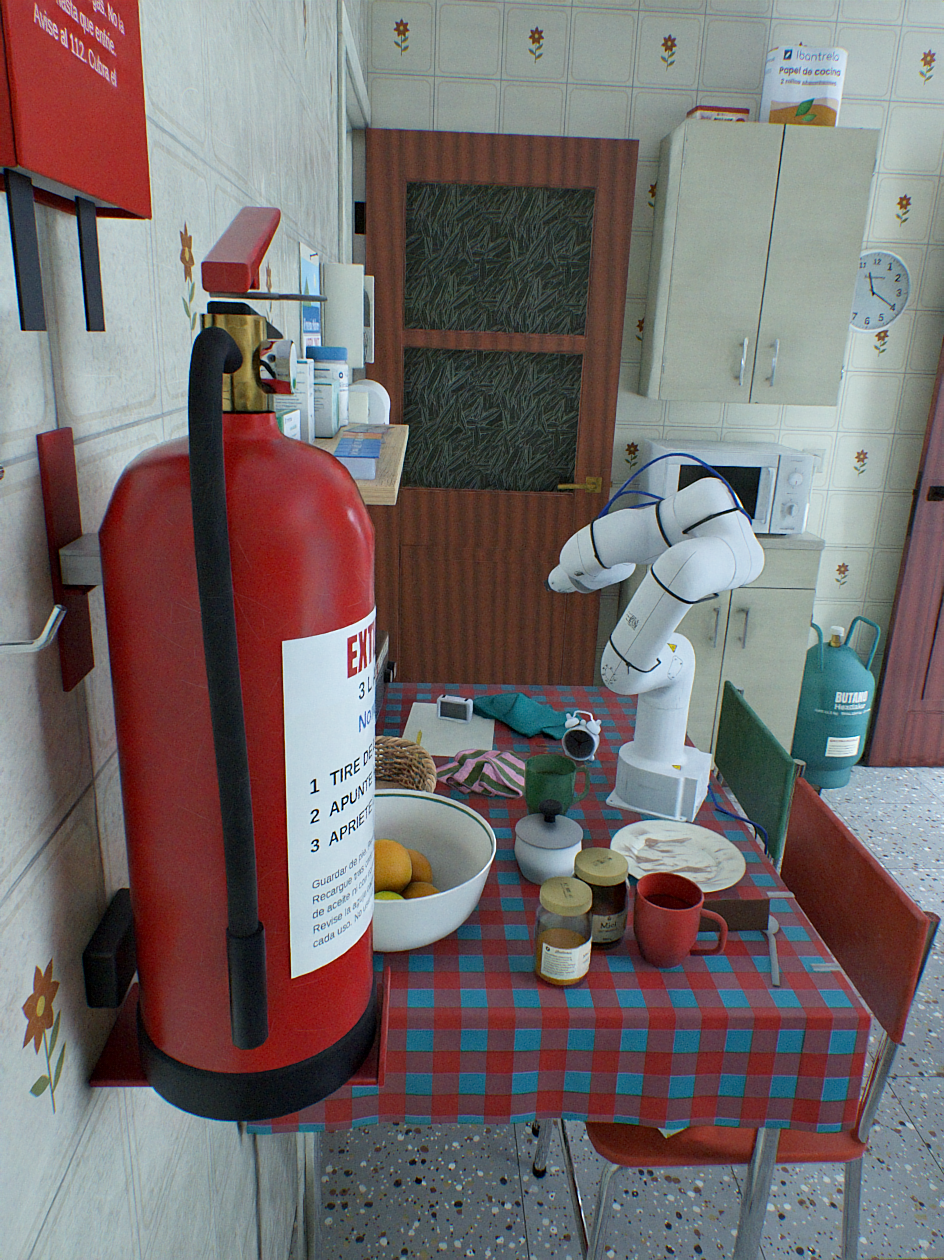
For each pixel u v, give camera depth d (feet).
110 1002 1.798
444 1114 3.398
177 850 1.579
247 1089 1.714
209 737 1.499
